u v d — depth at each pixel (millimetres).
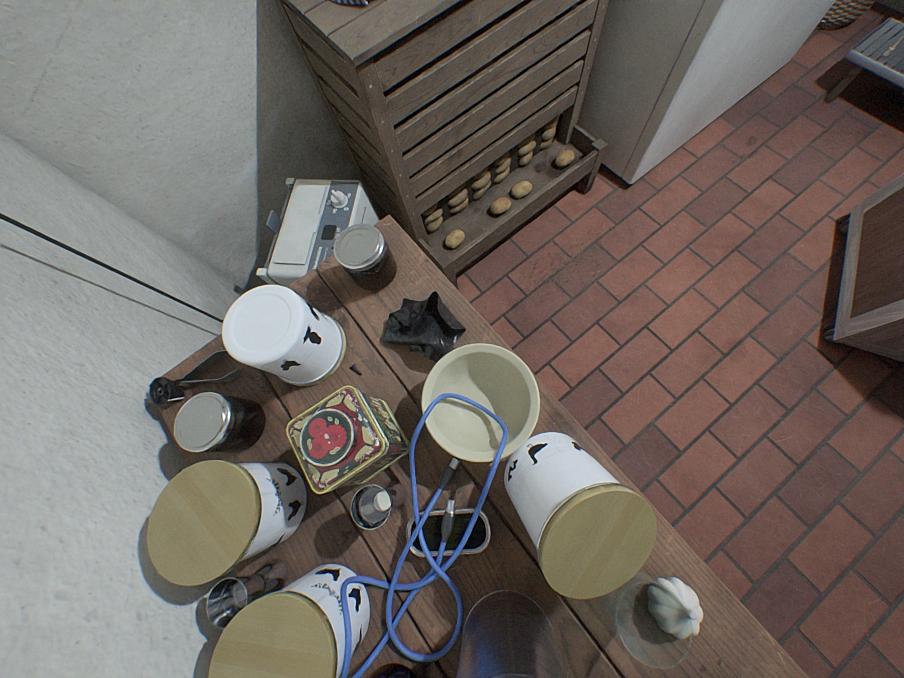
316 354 477
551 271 1432
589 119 1427
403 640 420
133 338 642
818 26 1693
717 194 1473
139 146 883
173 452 541
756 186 1468
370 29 685
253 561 462
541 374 1304
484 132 1071
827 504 1097
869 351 1154
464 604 426
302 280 591
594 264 1424
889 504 1082
